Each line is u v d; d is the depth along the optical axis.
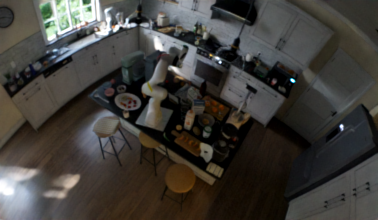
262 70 2.597
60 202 1.720
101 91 1.590
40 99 1.681
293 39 2.046
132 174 2.234
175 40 2.667
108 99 1.573
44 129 1.986
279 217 2.651
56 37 1.548
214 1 2.002
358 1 0.546
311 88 2.811
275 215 2.645
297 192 2.533
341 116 2.872
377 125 1.555
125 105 1.575
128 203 2.056
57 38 1.578
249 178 2.794
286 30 1.978
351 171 1.624
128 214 1.999
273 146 3.304
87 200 1.877
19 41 0.973
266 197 2.738
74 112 2.305
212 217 2.332
